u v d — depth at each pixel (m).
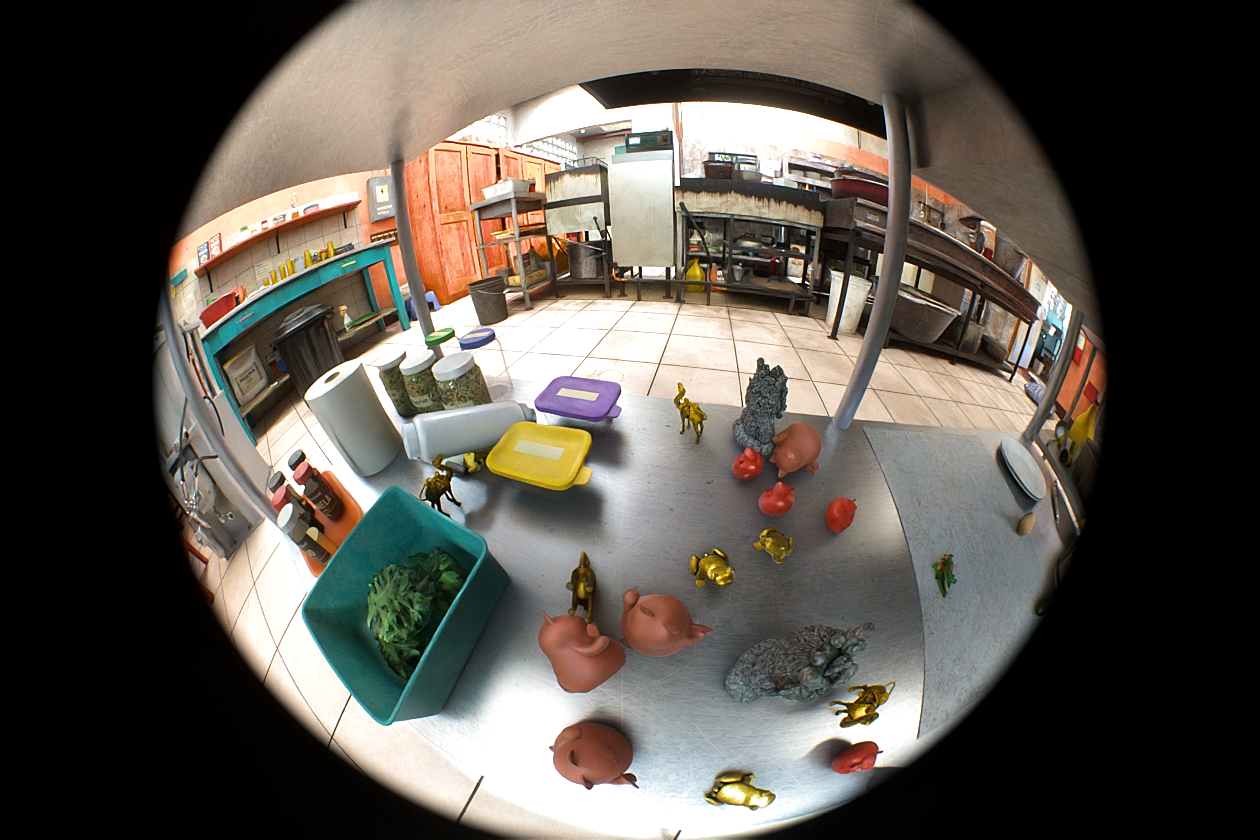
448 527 0.238
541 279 2.057
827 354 1.171
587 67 0.228
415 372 0.429
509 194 1.439
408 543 0.257
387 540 0.225
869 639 0.127
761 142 2.517
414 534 0.271
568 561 0.281
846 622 0.160
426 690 0.080
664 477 0.392
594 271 2.021
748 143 2.581
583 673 0.127
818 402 0.854
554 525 0.325
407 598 0.156
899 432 0.397
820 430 0.443
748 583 0.240
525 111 2.856
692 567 0.260
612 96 1.694
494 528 0.314
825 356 1.153
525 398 0.580
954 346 1.035
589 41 0.159
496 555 0.279
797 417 0.482
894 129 0.143
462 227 2.382
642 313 1.704
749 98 1.434
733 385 0.976
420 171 1.688
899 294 0.954
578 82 0.275
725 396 0.921
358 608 0.141
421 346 1.517
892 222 0.237
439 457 0.310
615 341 1.347
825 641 0.091
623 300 1.985
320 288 1.207
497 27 0.091
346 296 1.611
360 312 1.815
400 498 0.259
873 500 0.292
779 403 0.359
